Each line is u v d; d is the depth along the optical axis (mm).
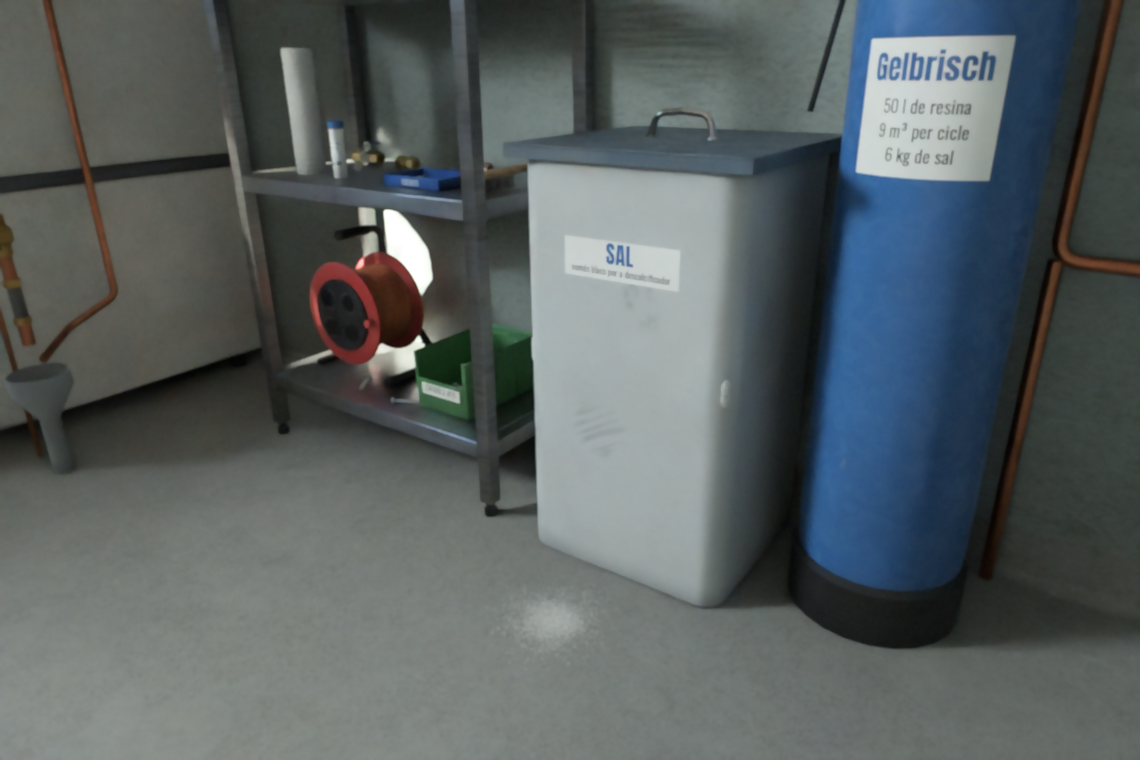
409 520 1562
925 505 1120
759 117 1380
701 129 1405
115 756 1035
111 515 1592
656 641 1229
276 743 1052
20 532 1537
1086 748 1030
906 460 1099
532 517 1568
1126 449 1211
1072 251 1145
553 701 1116
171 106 2006
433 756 1029
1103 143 1110
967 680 1145
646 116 1505
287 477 1731
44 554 1467
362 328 1760
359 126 1920
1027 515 1326
